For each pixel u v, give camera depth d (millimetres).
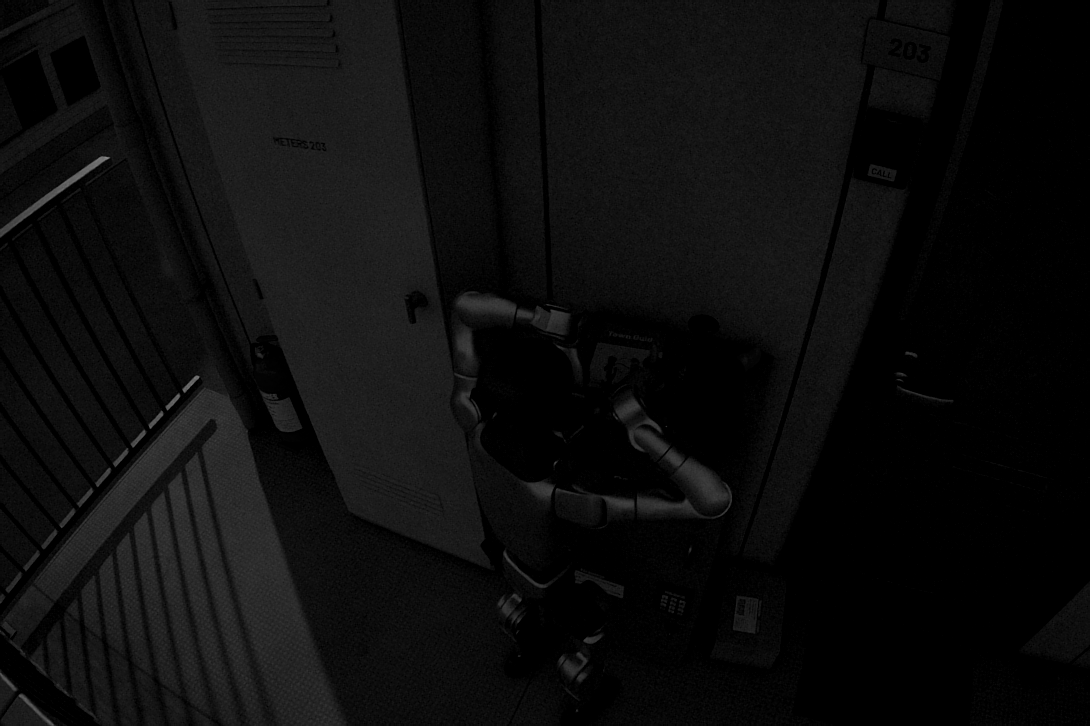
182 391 2642
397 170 1227
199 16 1149
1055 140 985
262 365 2196
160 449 2593
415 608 2114
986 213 1129
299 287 1582
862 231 1240
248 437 2637
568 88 1289
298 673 1944
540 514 1102
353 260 1440
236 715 1833
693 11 1096
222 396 2805
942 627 1952
